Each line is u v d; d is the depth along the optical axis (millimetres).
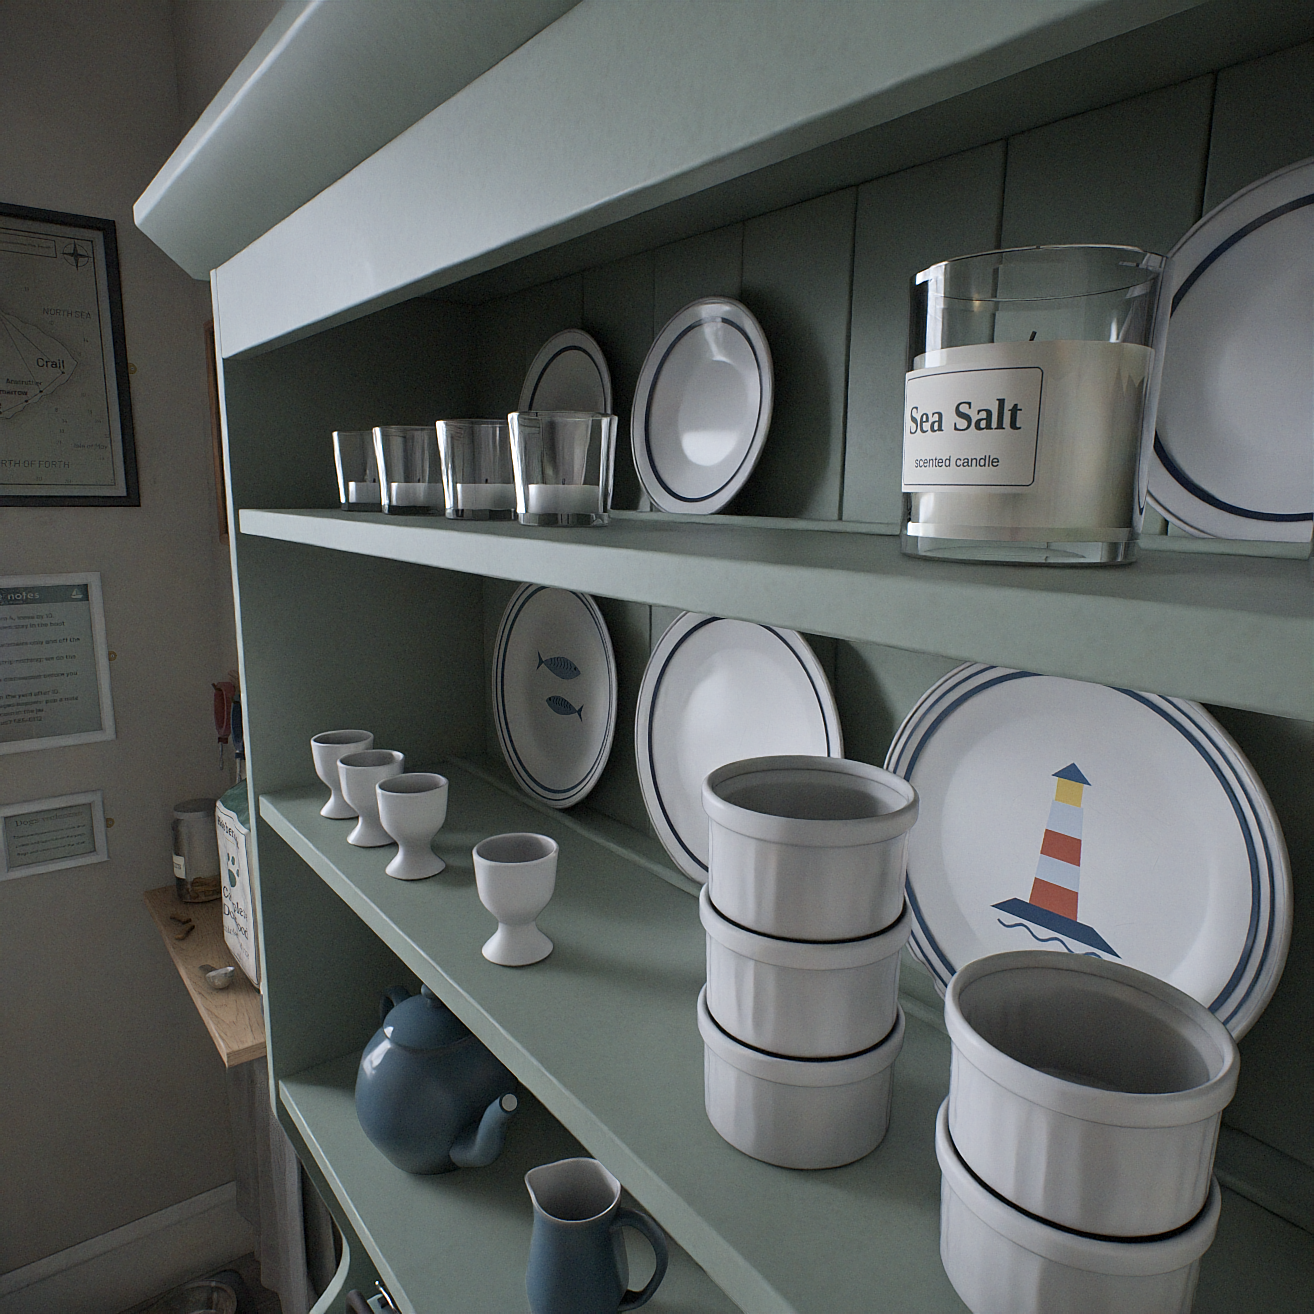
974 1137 306
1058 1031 354
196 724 2025
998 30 207
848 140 457
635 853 691
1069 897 447
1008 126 436
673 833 670
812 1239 345
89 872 1942
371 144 471
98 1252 2049
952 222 475
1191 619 191
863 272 522
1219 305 372
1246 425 368
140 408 1872
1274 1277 331
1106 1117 271
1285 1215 356
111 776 1940
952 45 216
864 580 258
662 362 645
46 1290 1995
